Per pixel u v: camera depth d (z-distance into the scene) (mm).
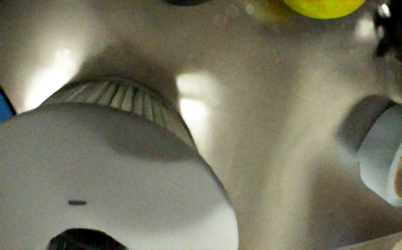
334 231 311
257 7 173
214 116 198
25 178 79
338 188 279
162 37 161
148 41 159
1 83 130
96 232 171
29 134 74
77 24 136
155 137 92
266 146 224
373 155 244
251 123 210
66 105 78
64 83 149
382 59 229
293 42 193
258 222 258
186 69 176
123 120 86
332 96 226
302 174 252
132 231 105
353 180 283
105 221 99
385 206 335
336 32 201
